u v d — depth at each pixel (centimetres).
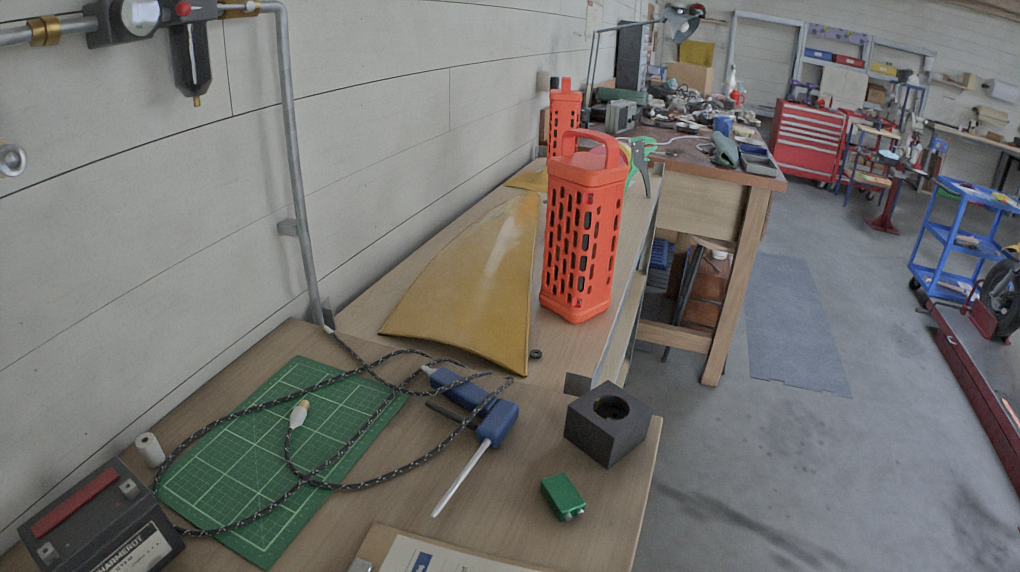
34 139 32.7
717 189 167.1
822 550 125.7
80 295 40.4
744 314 247.3
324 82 68.8
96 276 41.9
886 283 283.9
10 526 33.8
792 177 501.5
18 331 34.4
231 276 60.6
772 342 224.1
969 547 115.9
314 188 72.9
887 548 122.2
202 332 57.4
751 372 204.7
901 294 271.0
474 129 122.9
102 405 44.3
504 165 148.4
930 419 171.3
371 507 44.7
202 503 42.5
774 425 175.8
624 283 93.0
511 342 72.9
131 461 46.0
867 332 232.2
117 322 45.2
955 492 136.4
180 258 52.2
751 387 196.2
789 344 222.6
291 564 38.4
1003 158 482.3
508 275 85.0
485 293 79.9
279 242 68.2
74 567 27.6
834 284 280.0
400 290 88.9
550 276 80.9
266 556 38.5
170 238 50.2
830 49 536.2
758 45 573.4
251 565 37.7
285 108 57.8
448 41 100.2
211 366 59.7
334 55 69.2
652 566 127.4
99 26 32.1
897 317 245.9
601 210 72.2
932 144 320.5
